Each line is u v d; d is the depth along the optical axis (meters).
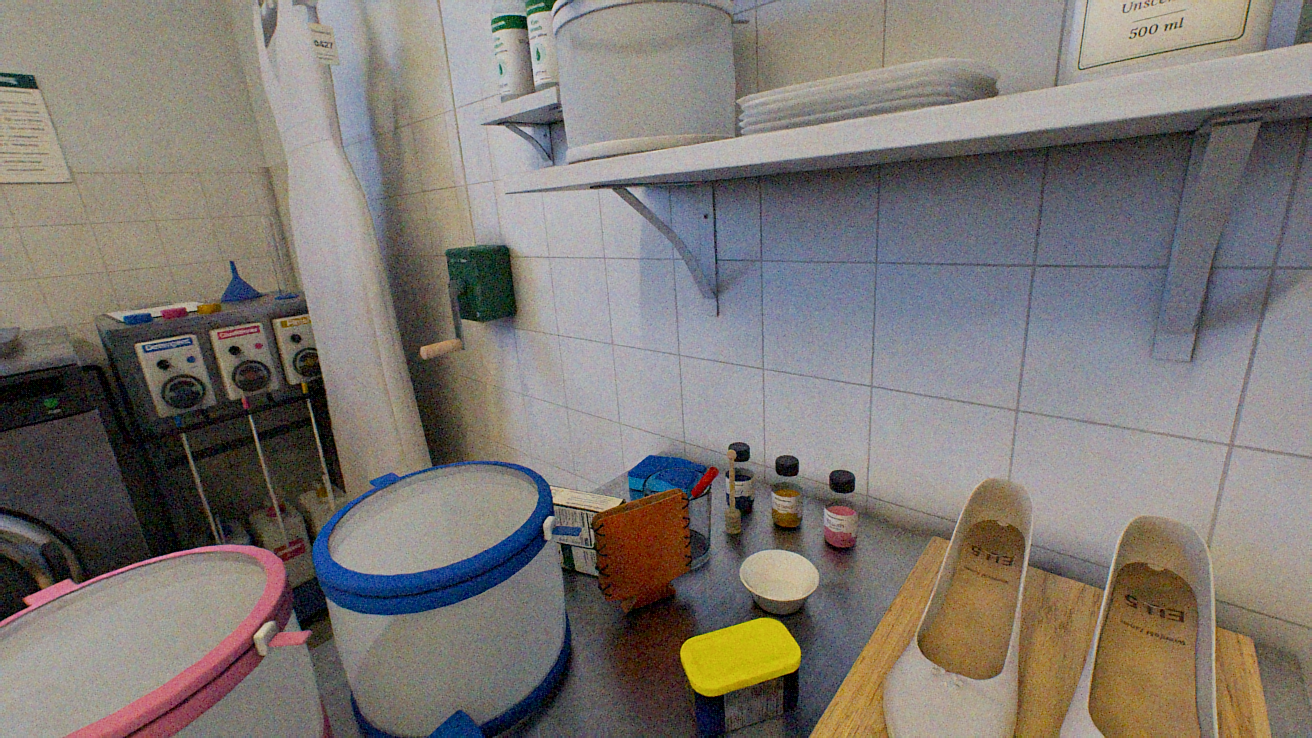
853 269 0.643
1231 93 0.254
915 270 0.597
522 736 0.436
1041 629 0.473
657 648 0.513
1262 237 0.424
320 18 1.423
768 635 0.454
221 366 1.524
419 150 1.247
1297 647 0.467
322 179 1.161
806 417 0.734
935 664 0.409
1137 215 0.466
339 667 0.519
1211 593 0.387
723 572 0.611
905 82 0.388
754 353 0.766
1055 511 0.562
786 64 0.637
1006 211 0.528
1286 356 0.430
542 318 1.083
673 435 0.915
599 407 1.030
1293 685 0.433
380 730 0.431
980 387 0.581
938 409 0.616
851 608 0.543
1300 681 0.436
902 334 0.623
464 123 1.102
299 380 1.669
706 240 0.770
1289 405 0.436
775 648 0.441
